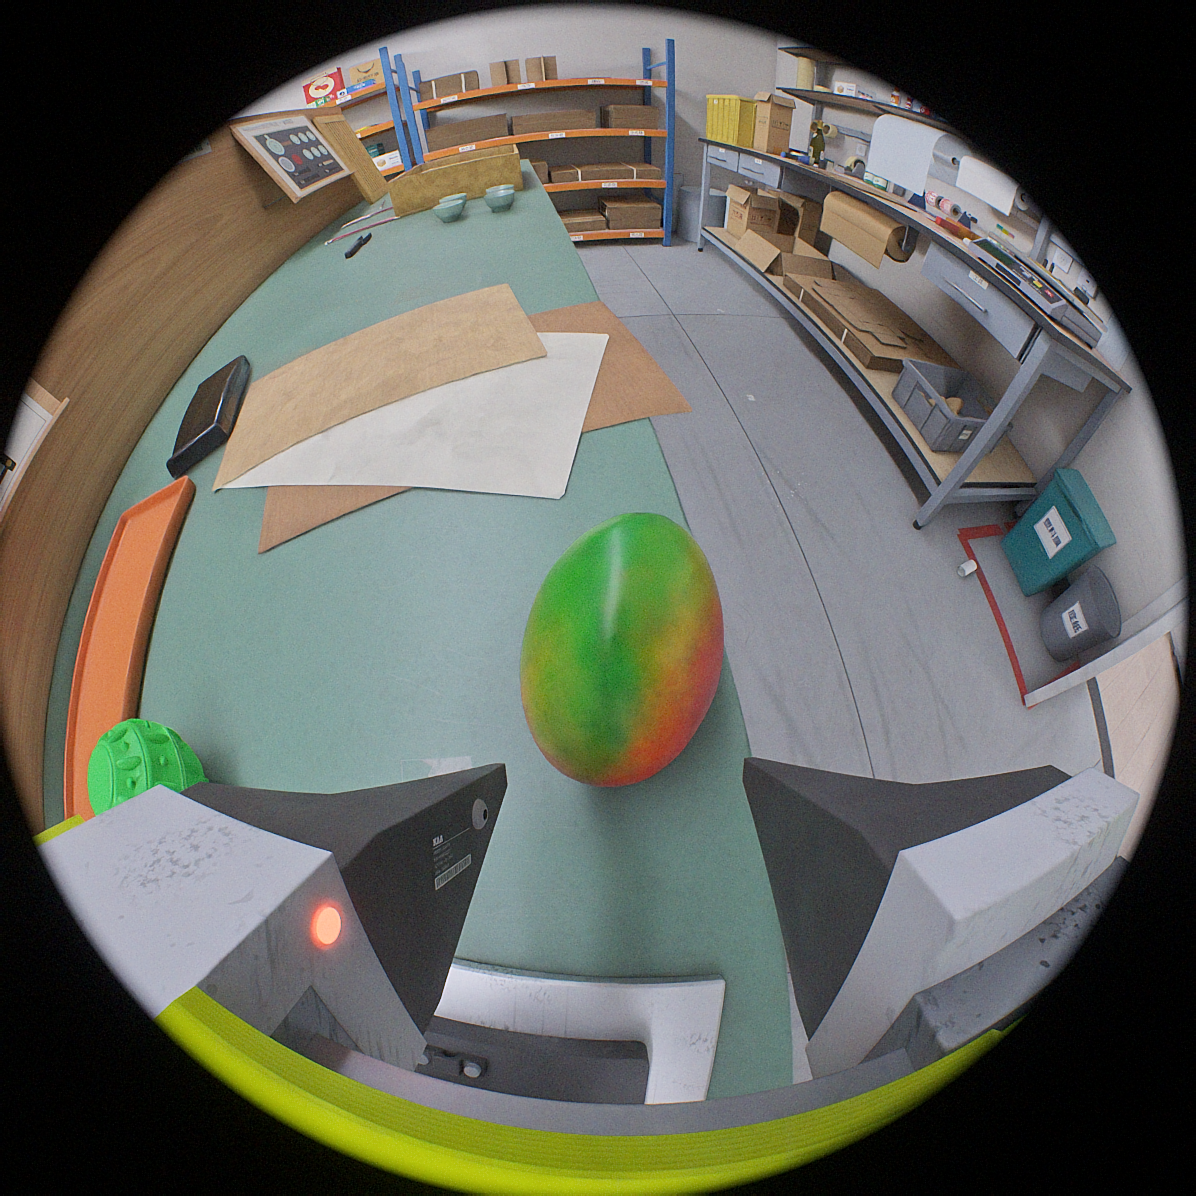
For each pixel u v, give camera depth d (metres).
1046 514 0.832
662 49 0.972
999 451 1.049
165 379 0.366
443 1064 0.083
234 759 0.165
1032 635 0.942
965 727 0.857
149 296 0.272
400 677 0.182
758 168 1.157
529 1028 0.107
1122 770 0.624
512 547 0.208
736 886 0.138
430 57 0.863
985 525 1.139
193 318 0.392
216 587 0.212
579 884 0.143
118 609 0.208
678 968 0.124
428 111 1.277
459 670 0.183
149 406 0.344
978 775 0.792
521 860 0.148
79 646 0.182
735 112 1.015
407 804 0.056
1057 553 0.810
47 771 0.143
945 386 1.078
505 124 1.351
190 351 0.408
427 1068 0.086
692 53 0.980
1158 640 0.790
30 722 0.140
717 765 0.160
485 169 0.553
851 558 1.101
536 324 0.301
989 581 1.041
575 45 0.951
